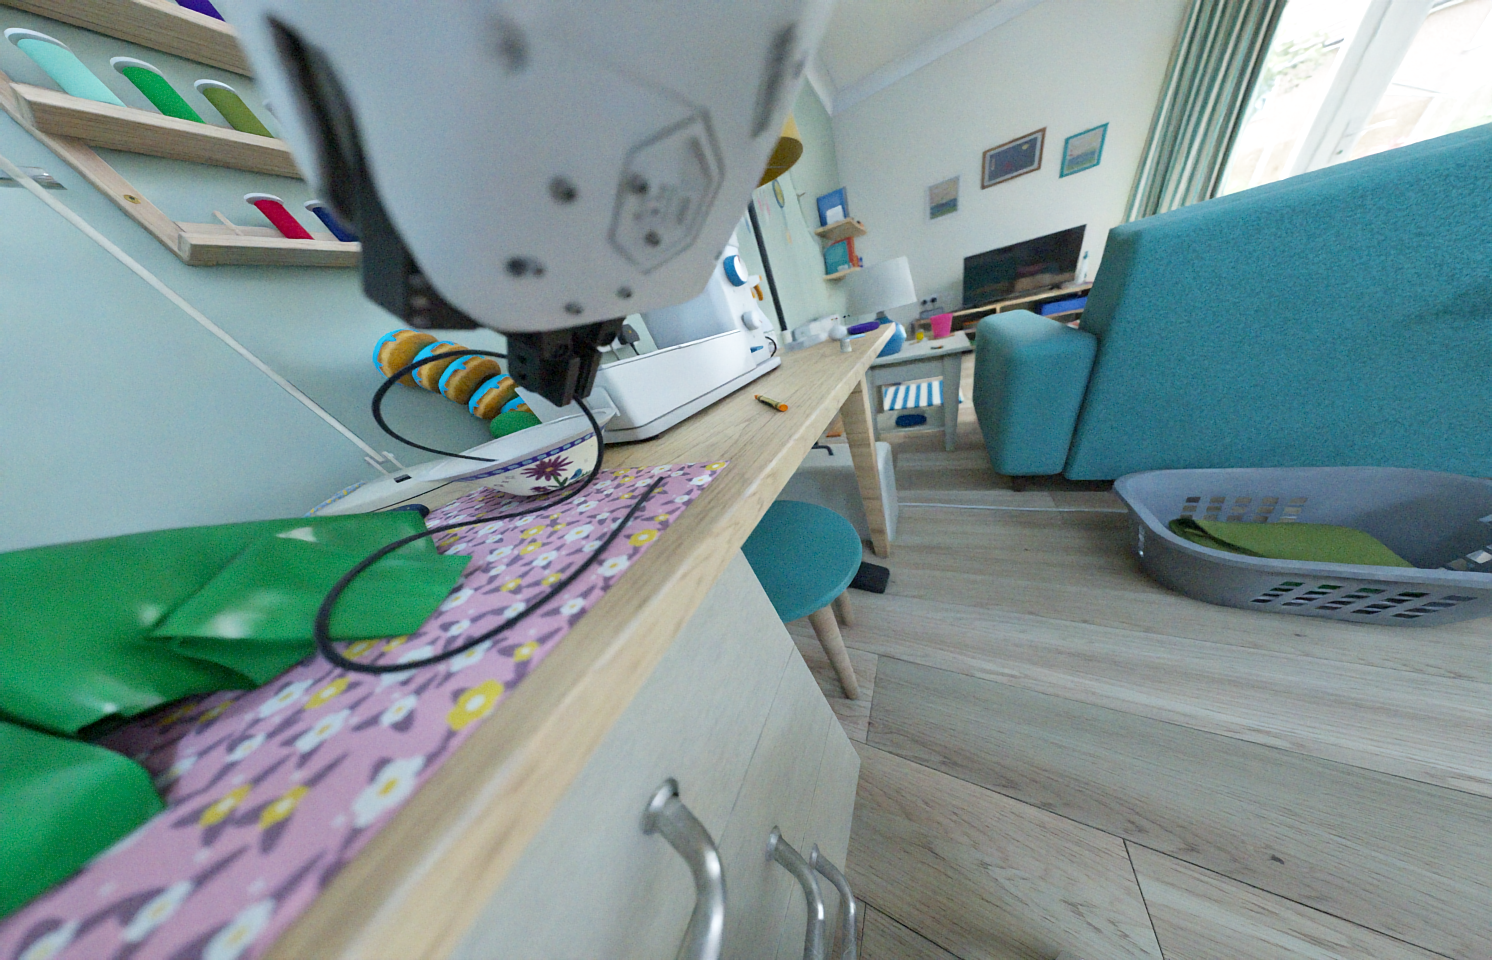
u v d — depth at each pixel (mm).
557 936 103
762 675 225
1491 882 339
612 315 106
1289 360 632
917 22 1928
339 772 81
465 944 83
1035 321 994
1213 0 1708
